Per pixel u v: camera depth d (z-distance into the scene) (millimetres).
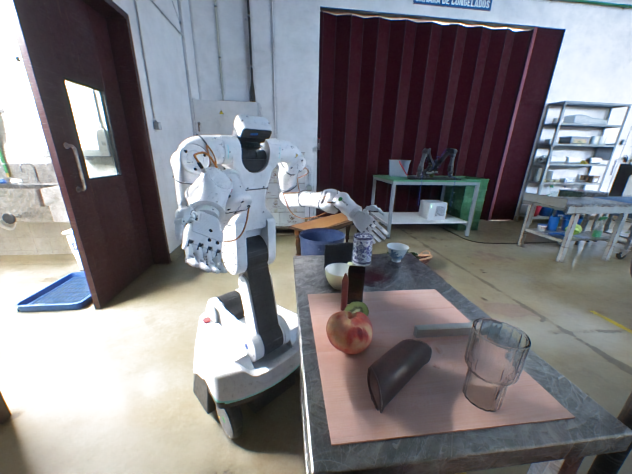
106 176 2208
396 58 4257
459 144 4814
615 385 1520
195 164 839
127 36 2284
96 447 1141
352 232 4343
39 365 1559
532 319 2122
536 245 3923
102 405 1327
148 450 1134
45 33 1657
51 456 1104
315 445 371
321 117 4386
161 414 1290
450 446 374
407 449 368
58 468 1063
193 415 1289
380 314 672
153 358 1633
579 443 386
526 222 3748
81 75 1947
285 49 3983
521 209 5363
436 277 891
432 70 4402
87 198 1985
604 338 1917
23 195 2325
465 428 396
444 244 3866
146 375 1509
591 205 3122
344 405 427
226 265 1174
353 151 4693
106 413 1288
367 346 518
